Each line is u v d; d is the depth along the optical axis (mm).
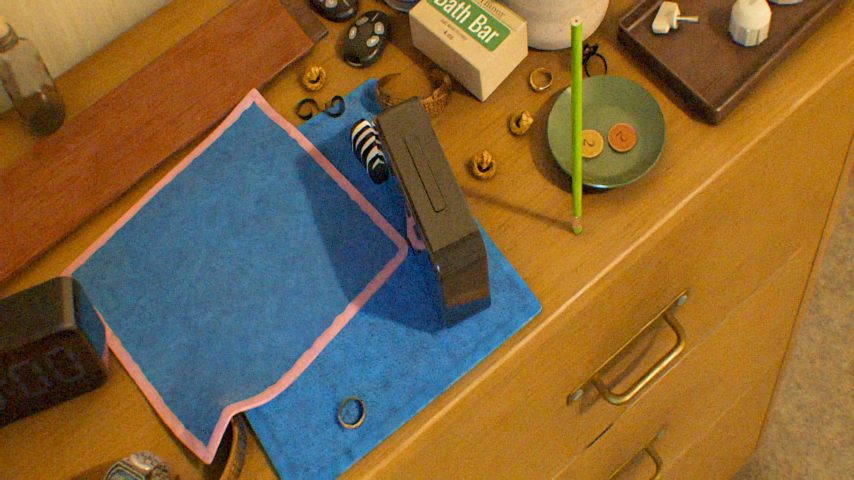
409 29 898
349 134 839
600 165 791
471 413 763
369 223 787
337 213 796
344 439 699
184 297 773
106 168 845
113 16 939
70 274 802
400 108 739
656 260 826
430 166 708
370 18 893
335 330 742
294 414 713
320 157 827
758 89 816
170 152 846
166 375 744
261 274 775
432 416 704
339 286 761
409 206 696
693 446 1221
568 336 798
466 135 828
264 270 776
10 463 726
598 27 871
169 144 851
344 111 852
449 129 834
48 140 870
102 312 780
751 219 914
